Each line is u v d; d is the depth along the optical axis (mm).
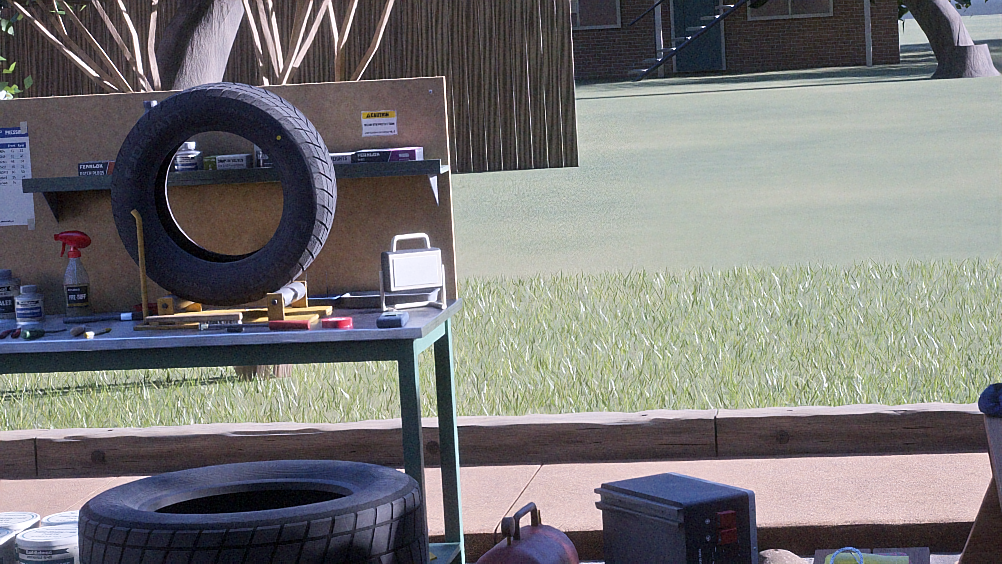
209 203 7297
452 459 7224
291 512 4220
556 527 7885
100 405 10552
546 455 9000
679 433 8916
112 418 10389
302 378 11053
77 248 7281
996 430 5409
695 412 8999
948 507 7837
